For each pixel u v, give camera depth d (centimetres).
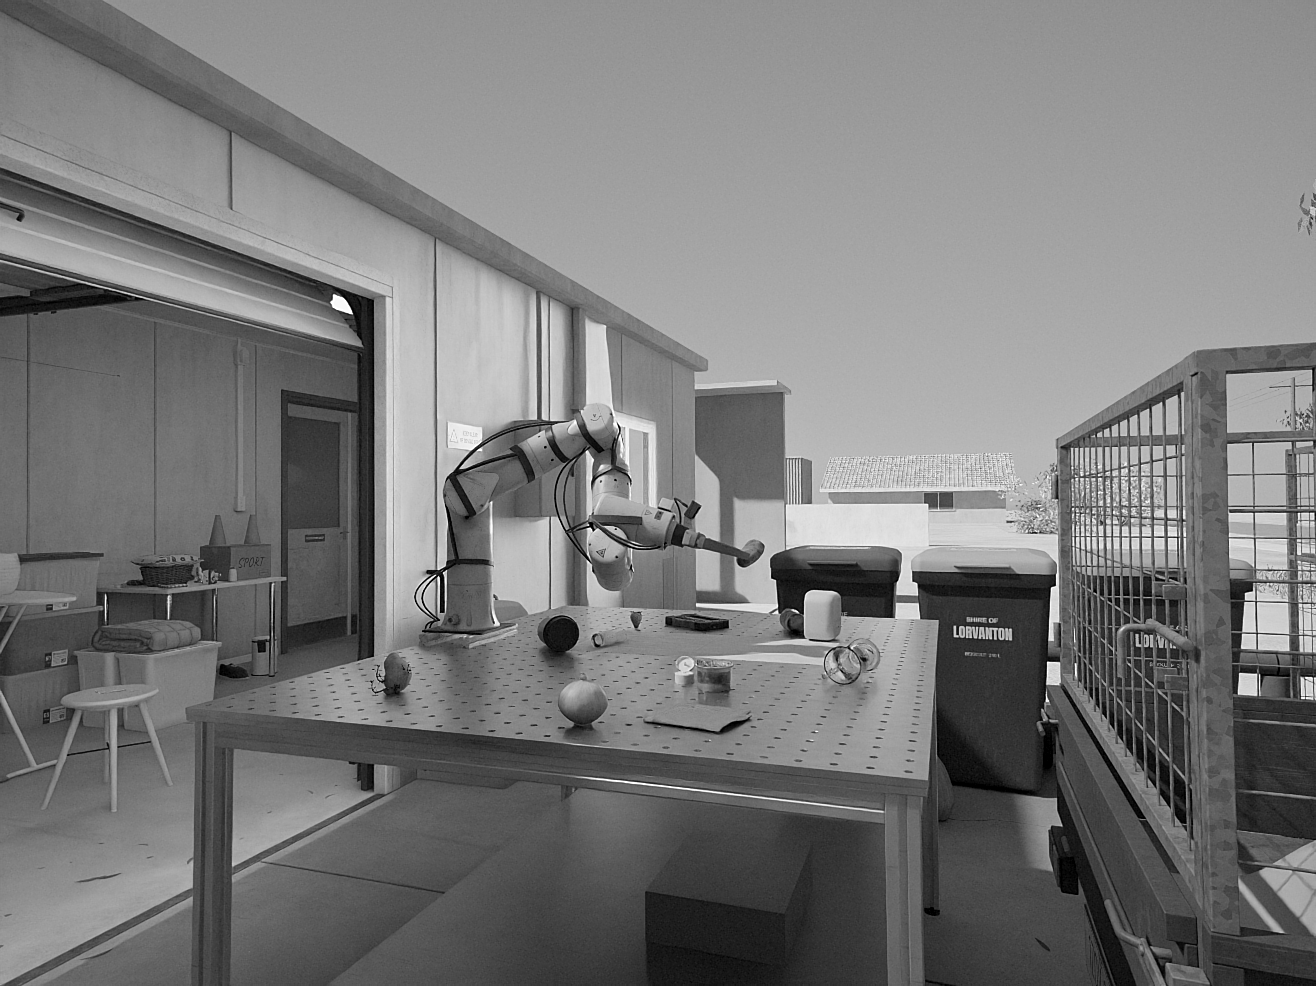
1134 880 114.4
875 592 372.7
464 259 427.7
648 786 124.2
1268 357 85.0
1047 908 259.9
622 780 126.0
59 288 428.5
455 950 192.5
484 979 180.8
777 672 180.4
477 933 199.9
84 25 230.7
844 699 155.2
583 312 550.2
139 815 344.2
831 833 258.6
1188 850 98.2
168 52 254.3
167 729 476.6
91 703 351.0
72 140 239.5
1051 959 231.3
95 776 395.2
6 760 423.1
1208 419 86.6
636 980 179.8
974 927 248.1
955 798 355.3
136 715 473.5
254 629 688.7
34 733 472.9
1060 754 192.4
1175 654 334.3
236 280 325.8
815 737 130.0
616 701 154.5
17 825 336.2
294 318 339.7
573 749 127.2
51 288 430.6
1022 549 384.5
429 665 191.1
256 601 690.1
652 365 694.3
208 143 282.3
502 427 461.5
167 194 266.9
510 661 195.2
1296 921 136.9
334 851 305.1
